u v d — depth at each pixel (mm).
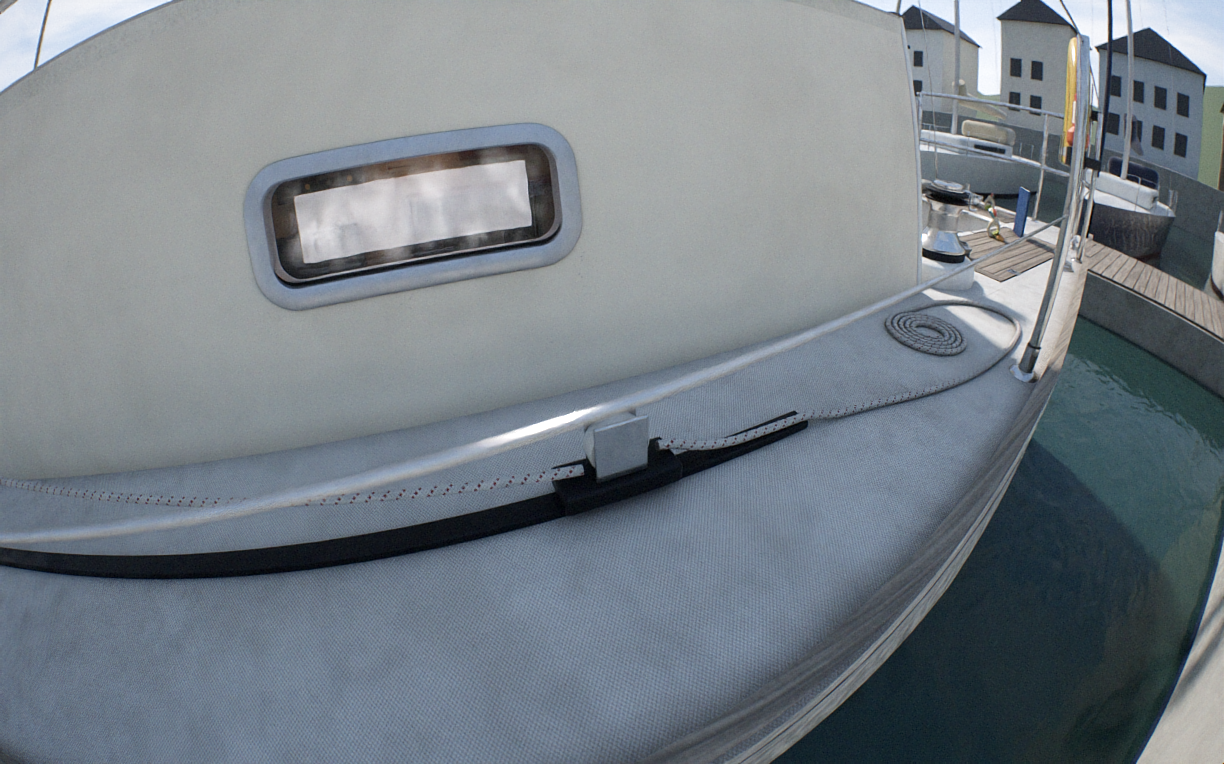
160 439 474
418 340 609
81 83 328
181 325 473
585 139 641
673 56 664
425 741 240
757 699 251
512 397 673
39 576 208
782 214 791
